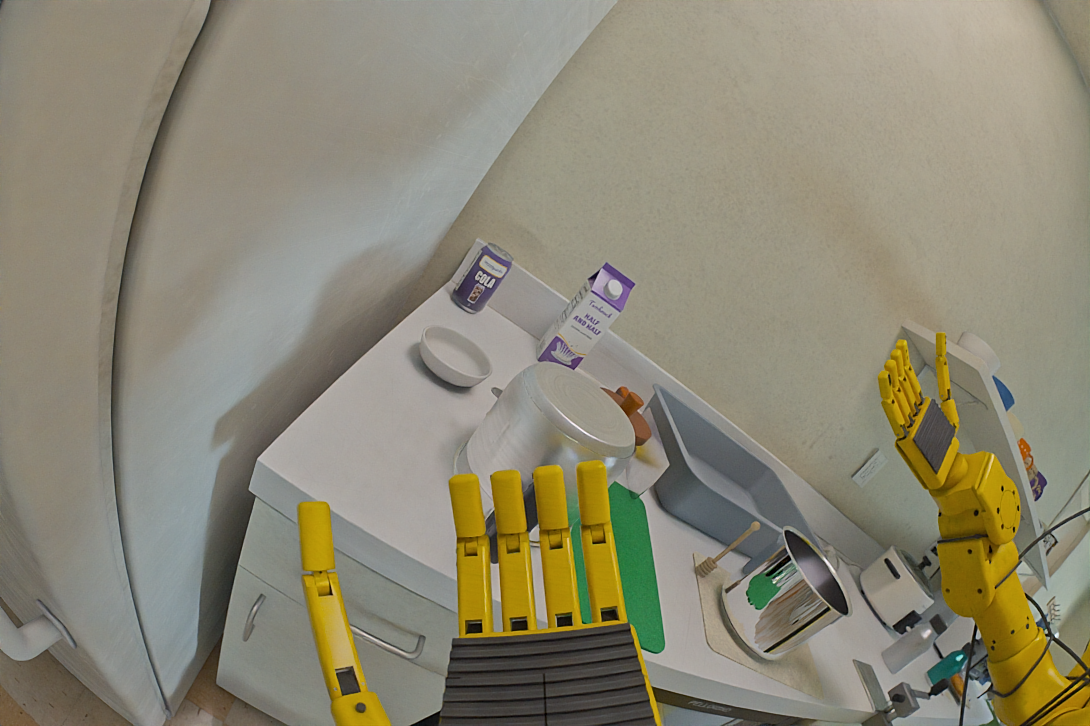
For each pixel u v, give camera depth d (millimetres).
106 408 155
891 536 1117
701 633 439
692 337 893
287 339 356
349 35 161
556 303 861
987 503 305
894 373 375
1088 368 807
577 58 685
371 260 459
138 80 77
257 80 130
